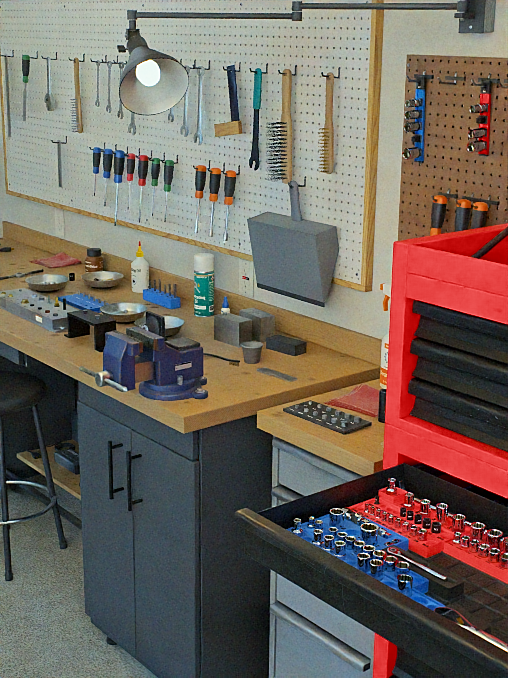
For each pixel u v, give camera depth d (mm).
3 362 4153
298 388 2787
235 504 2769
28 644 3291
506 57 2490
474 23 2492
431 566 1865
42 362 3380
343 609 1791
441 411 2147
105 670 3162
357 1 2794
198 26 3340
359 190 2906
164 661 2939
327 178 2998
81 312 3183
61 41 4008
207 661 2835
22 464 4310
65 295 3700
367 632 2558
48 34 4074
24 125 4349
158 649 2954
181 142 3516
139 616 3007
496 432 2043
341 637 2640
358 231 2936
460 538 1962
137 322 3248
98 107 3882
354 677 2626
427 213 2729
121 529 3004
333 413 2632
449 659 1613
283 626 2824
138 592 2988
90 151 3978
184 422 2576
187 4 3365
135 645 3056
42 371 4270
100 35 3790
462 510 2097
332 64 2906
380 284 2815
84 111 3963
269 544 1925
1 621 3415
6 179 4549
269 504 2845
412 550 1968
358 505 2113
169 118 3472
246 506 2795
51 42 4067
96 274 3873
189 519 2714
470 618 1689
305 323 3184
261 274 3205
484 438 2058
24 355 3354
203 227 3500
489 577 1884
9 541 3646
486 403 2038
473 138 2512
